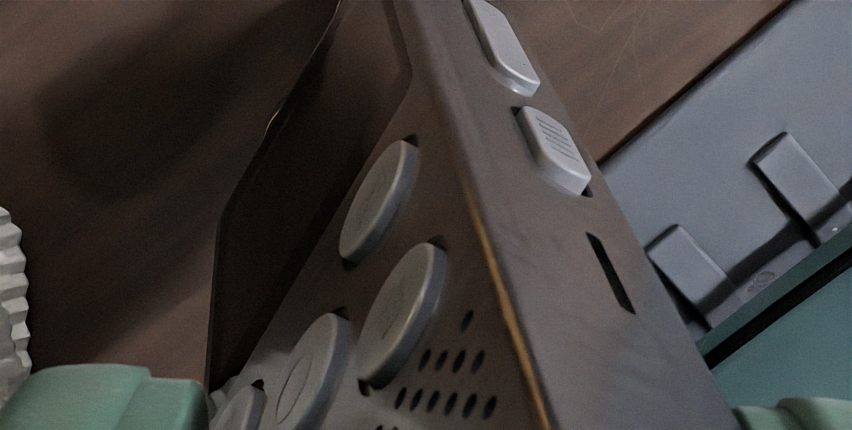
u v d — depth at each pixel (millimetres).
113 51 192
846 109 200
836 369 183
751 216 205
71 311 204
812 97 199
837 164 203
